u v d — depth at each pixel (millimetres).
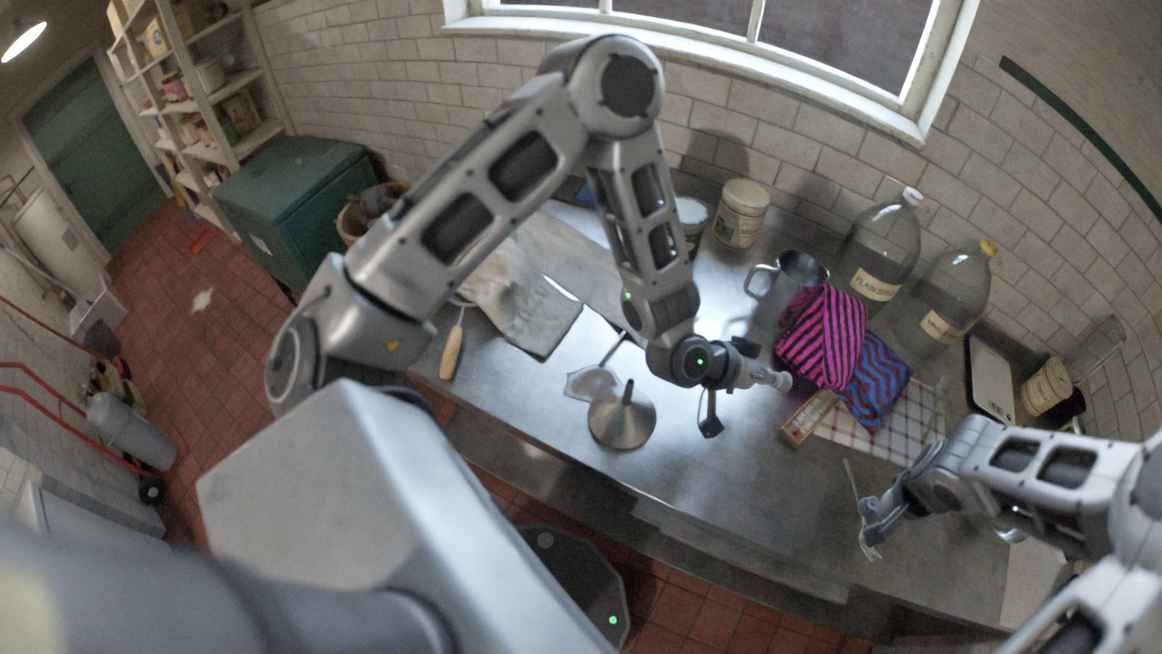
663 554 1156
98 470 1011
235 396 1667
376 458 212
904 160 612
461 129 1170
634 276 448
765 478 591
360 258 282
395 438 230
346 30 983
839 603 516
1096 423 467
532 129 283
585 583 1064
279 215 1108
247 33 1061
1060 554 399
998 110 397
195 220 2621
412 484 211
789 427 630
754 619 1180
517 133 280
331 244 1375
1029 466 166
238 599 57
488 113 1075
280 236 1151
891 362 659
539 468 1315
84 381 1397
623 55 271
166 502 1325
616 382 689
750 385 547
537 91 277
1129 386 359
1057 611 74
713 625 1182
